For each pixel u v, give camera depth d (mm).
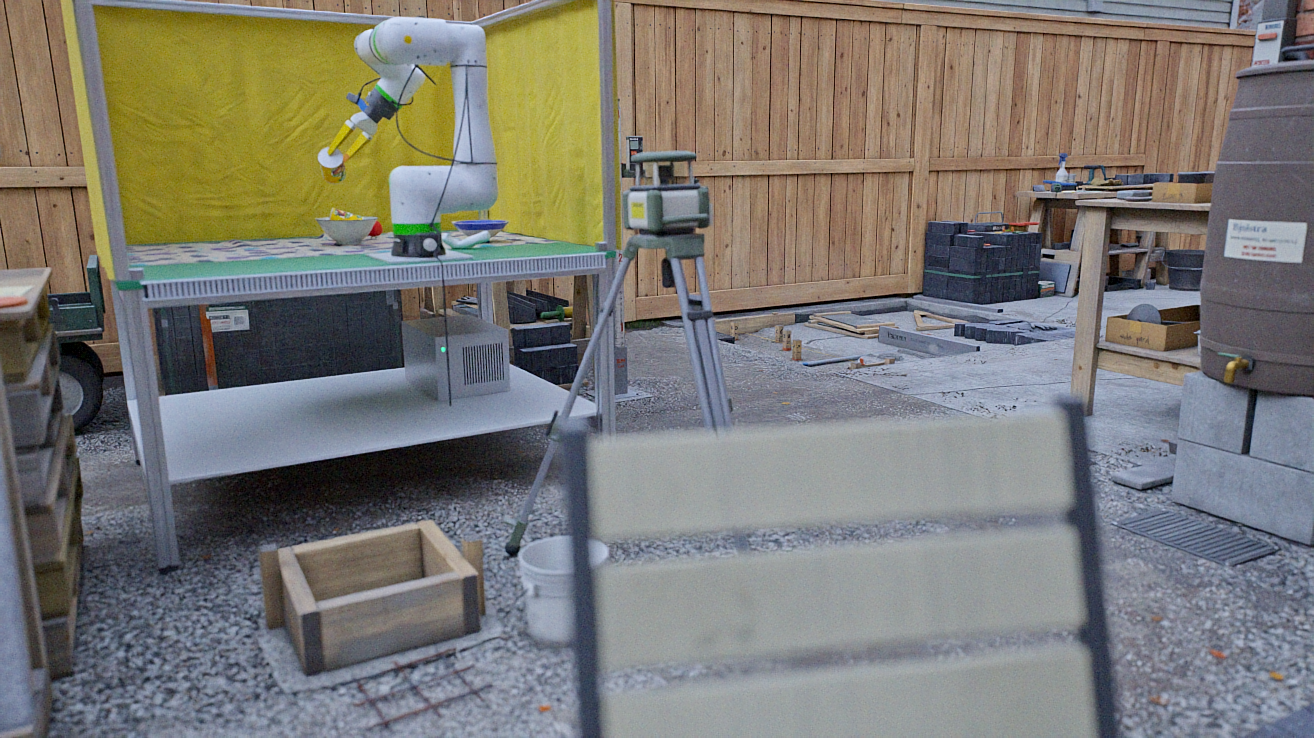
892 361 4903
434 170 2738
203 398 3338
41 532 1949
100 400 3771
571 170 3193
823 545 2632
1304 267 2509
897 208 6871
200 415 3118
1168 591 2353
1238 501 2769
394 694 1931
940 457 744
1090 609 750
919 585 732
